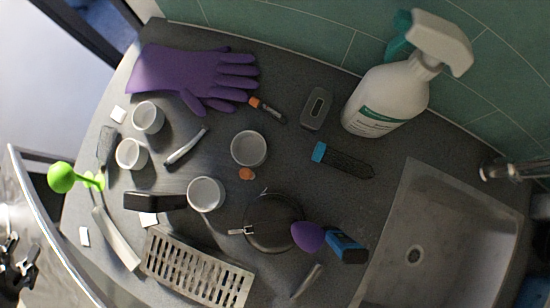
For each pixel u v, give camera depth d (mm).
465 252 500
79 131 1130
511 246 342
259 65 422
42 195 1311
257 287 352
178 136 402
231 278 325
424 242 525
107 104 421
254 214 346
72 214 379
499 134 327
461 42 132
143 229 373
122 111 410
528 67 164
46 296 308
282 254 362
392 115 267
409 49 282
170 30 448
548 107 181
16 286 151
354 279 350
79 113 1082
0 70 431
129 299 1169
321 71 417
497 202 357
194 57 409
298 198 378
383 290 502
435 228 527
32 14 483
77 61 913
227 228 371
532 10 101
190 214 377
